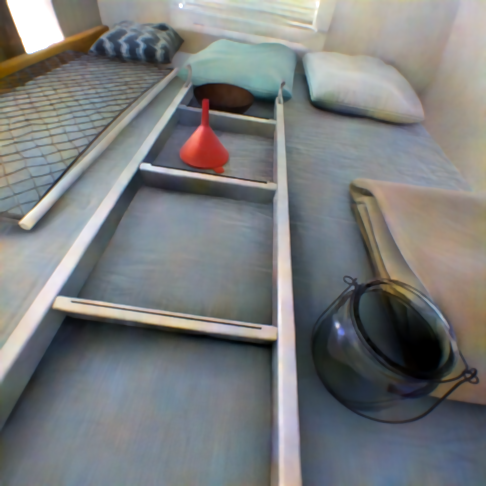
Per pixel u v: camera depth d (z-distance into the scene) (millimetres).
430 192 478
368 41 1101
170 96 818
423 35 1065
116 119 683
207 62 836
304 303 387
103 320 316
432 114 1077
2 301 334
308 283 412
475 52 908
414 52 1109
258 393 299
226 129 707
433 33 1056
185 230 452
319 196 564
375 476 263
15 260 376
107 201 404
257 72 822
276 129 651
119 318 292
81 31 1050
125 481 236
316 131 778
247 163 612
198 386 295
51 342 307
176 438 261
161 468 245
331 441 278
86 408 268
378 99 825
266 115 811
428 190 483
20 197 461
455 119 970
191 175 481
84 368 292
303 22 1065
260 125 684
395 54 1122
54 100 706
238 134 704
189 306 358
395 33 1071
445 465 277
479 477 273
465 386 284
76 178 489
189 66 742
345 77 842
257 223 485
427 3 994
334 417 293
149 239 430
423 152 782
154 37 964
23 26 951
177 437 262
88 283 364
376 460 273
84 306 292
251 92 837
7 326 314
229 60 848
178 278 386
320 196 564
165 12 1113
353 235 499
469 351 281
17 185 480
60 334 314
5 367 242
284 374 269
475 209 462
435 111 1072
